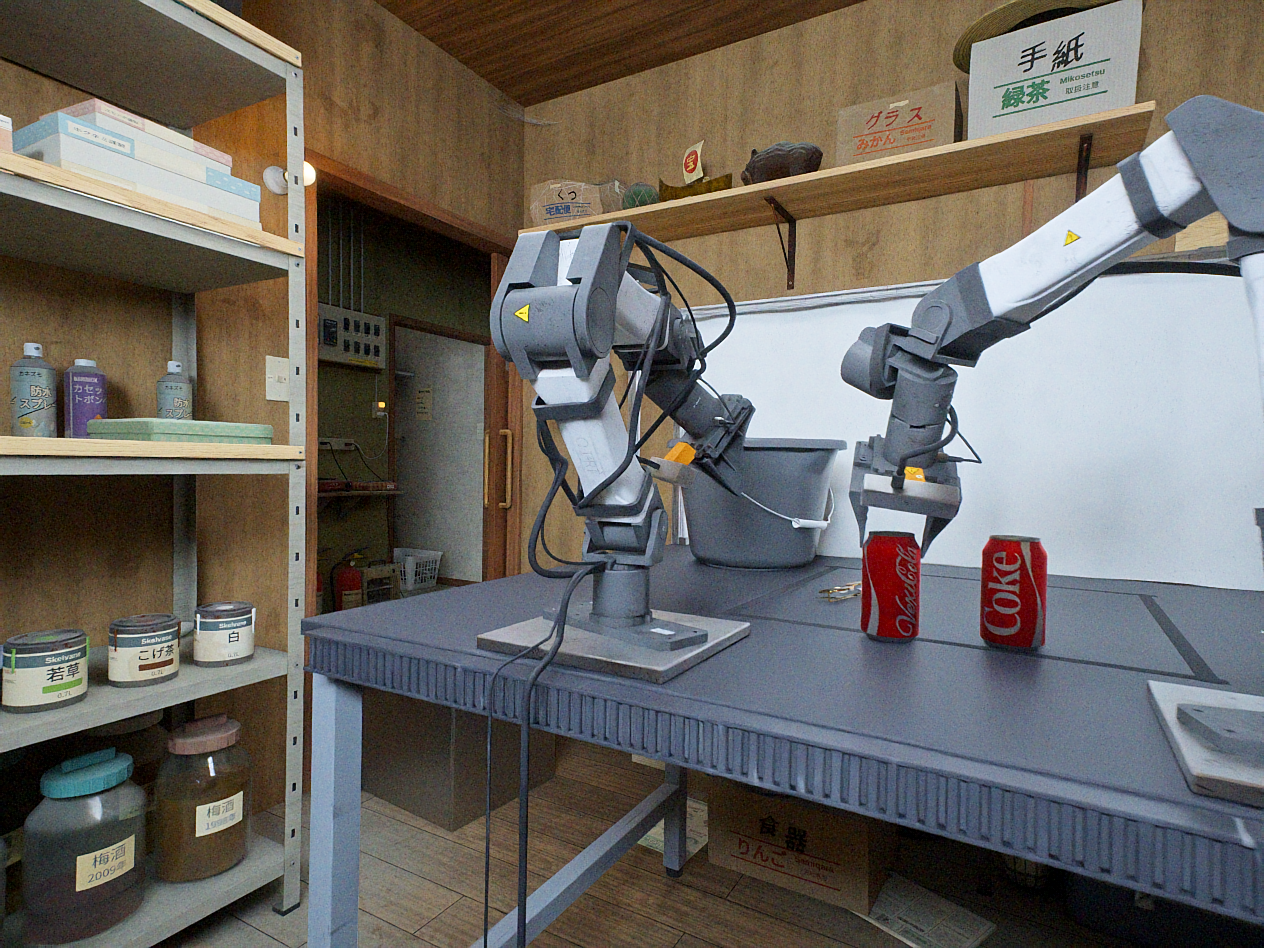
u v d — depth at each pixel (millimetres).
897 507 724
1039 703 600
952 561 1429
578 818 1960
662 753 578
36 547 1534
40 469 1153
